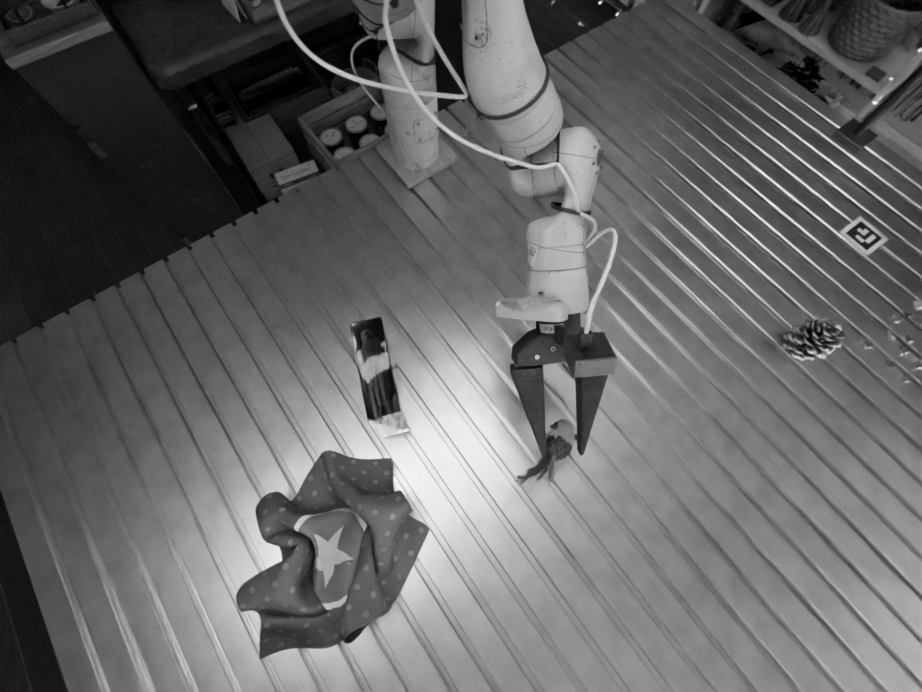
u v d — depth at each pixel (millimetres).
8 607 1334
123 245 1802
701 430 705
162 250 1794
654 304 787
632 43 1034
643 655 605
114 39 1060
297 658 592
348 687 581
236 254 821
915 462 688
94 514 656
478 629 605
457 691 589
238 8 1197
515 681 584
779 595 621
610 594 621
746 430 706
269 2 1216
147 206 1873
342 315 776
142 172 1342
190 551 639
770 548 643
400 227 844
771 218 855
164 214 1496
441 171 894
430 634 603
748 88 982
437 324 771
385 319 774
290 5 1204
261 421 708
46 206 1871
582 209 504
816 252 827
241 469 681
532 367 570
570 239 510
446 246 829
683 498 668
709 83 987
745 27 1949
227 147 1451
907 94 1809
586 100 967
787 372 741
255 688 580
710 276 808
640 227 846
